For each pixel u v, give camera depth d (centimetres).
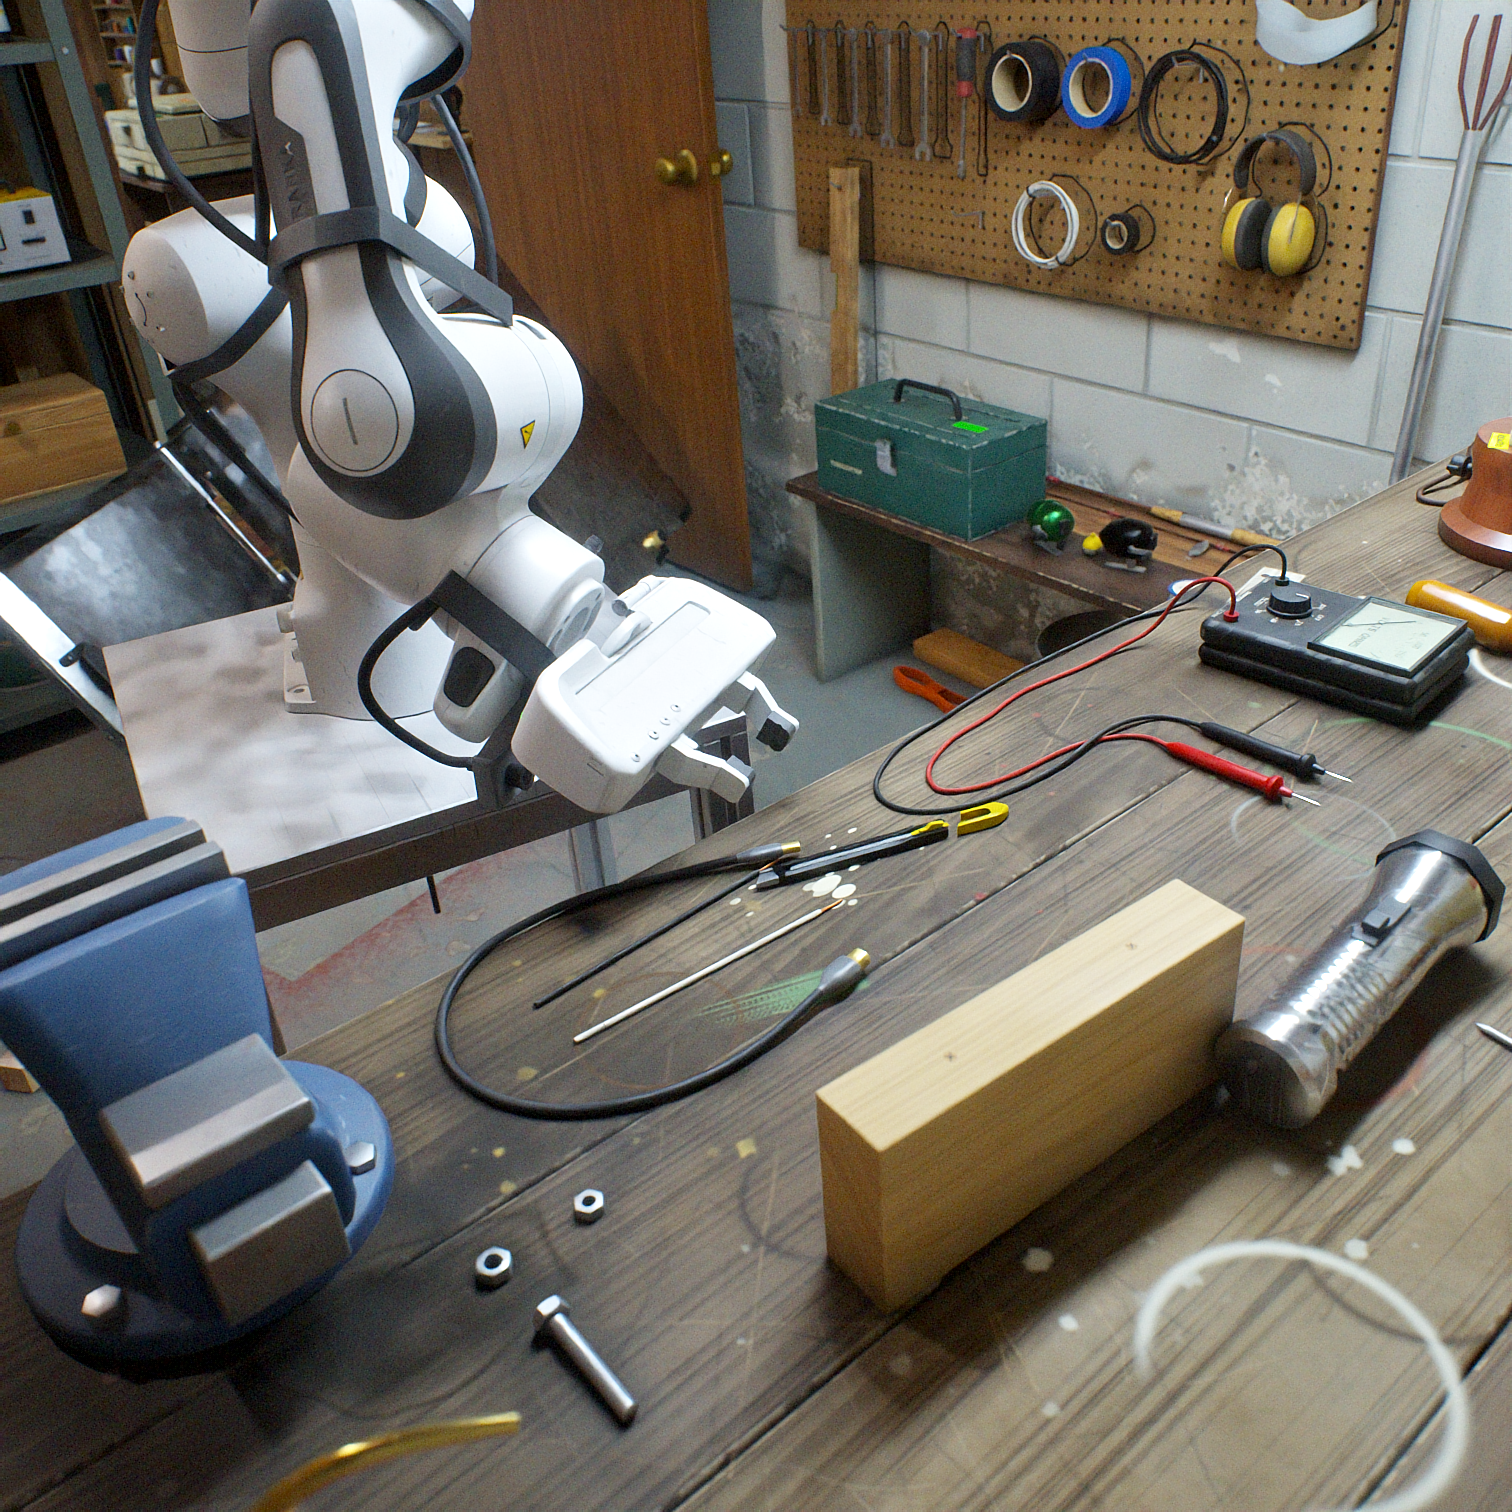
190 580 229.3
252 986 54.3
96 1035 50.9
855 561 274.7
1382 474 207.8
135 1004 51.7
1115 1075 57.3
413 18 69.6
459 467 69.0
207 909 53.7
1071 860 78.2
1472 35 176.6
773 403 312.1
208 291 90.3
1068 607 266.5
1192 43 202.6
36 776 264.7
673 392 307.9
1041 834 80.5
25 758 270.9
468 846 101.7
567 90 295.6
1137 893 75.3
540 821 103.8
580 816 105.4
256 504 249.7
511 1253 56.9
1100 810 82.3
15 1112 188.1
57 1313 53.9
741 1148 61.1
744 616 87.1
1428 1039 64.8
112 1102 50.9
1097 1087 56.8
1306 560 111.2
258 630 126.1
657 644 81.6
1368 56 184.6
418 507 70.2
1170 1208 57.2
